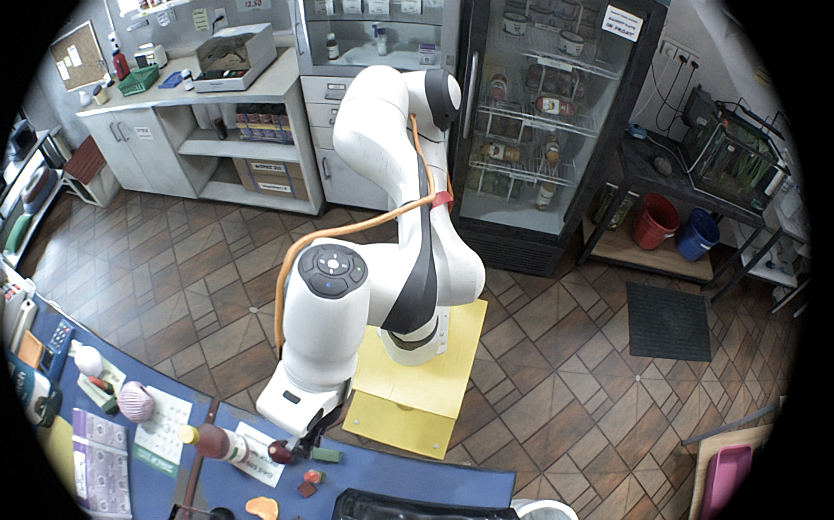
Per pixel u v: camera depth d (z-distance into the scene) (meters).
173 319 1.792
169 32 1.597
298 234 2.099
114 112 1.575
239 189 2.172
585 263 1.985
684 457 1.303
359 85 0.539
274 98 1.382
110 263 1.990
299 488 0.614
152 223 2.170
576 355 1.692
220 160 2.311
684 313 1.775
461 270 0.642
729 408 1.399
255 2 1.444
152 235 2.113
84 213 2.262
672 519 1.108
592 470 1.360
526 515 0.799
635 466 1.334
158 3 1.241
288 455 0.610
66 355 0.721
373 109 0.513
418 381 0.912
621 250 1.865
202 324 1.784
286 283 0.413
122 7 1.382
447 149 1.714
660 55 1.206
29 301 0.763
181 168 1.929
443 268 0.640
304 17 1.183
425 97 0.620
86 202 2.317
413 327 0.451
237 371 1.654
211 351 1.704
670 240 1.906
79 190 2.250
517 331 1.775
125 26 1.520
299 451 0.435
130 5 1.381
